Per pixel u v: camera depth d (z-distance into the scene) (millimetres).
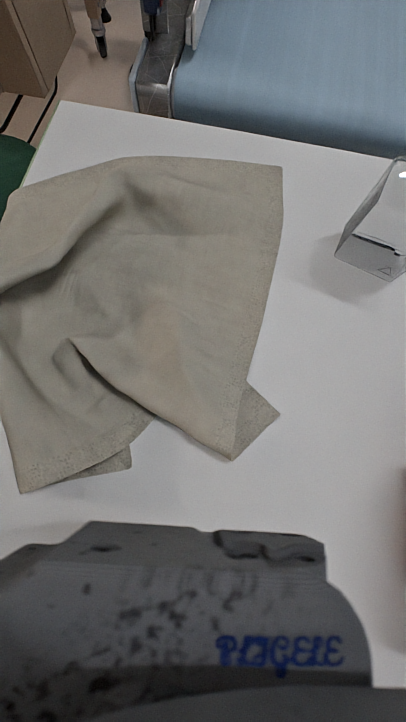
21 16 761
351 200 311
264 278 283
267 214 295
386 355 269
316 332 272
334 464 244
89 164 312
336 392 259
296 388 259
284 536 60
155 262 283
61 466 207
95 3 1313
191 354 241
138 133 325
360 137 333
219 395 242
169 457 241
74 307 269
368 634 214
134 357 251
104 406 247
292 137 348
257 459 243
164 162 314
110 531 56
